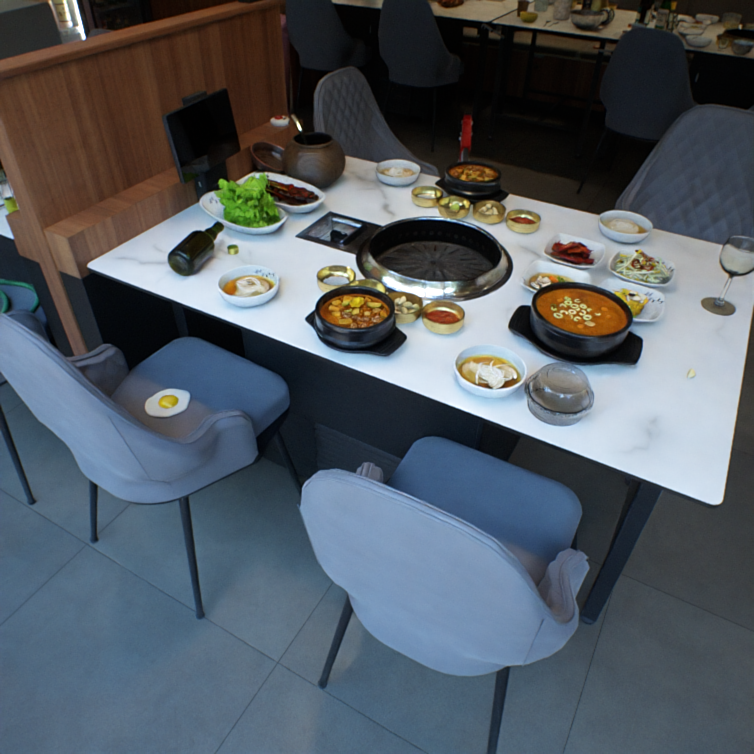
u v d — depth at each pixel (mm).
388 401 1465
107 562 1664
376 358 1194
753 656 1488
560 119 4506
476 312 1317
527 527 1218
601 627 1544
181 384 1529
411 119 4448
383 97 4433
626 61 2967
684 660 1480
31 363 1034
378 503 756
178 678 1433
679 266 1479
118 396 1493
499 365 1144
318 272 1370
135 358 1700
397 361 1188
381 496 743
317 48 3934
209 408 1463
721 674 1455
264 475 1906
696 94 3464
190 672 1445
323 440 1697
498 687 1143
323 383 1550
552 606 978
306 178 1724
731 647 1506
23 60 1262
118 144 1515
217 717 1370
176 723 1358
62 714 1367
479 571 739
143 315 1673
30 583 1612
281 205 1615
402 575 869
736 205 2007
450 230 1595
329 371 1511
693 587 1631
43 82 1296
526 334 1217
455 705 1397
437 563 782
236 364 1592
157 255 1482
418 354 1205
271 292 1305
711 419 1078
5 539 1713
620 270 1401
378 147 2417
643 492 1218
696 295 1382
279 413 1541
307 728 1356
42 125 1327
